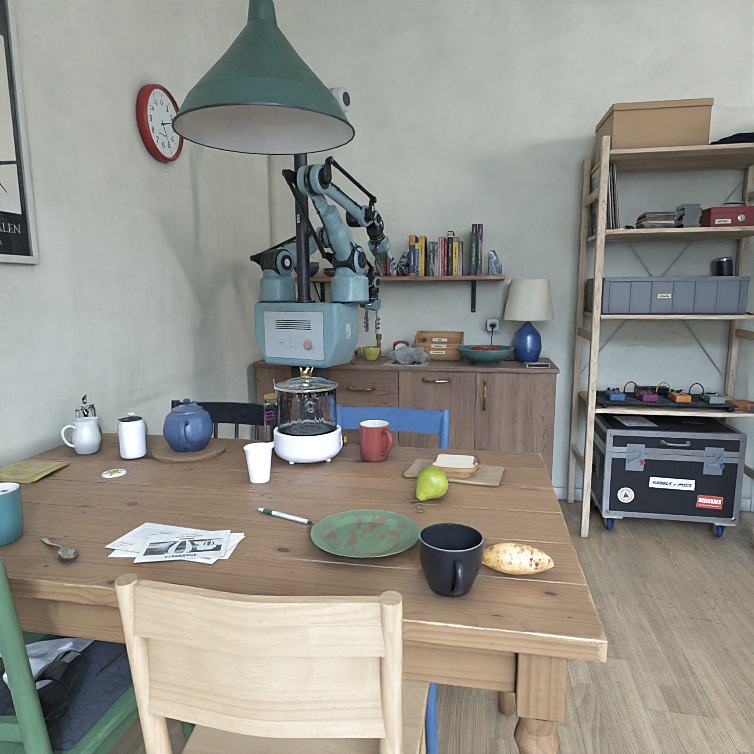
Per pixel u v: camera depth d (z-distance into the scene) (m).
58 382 1.660
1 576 0.753
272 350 2.242
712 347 2.929
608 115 2.515
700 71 2.747
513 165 2.976
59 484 1.321
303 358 2.175
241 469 1.422
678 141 2.422
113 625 0.947
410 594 0.836
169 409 2.257
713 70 2.736
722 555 2.516
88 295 1.778
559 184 2.948
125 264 1.958
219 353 2.676
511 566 0.869
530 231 3.011
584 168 2.862
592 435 2.628
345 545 0.978
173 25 2.221
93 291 1.800
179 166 2.288
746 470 2.690
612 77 2.824
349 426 1.753
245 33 1.055
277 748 0.910
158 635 0.704
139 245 2.035
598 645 0.726
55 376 1.648
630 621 2.024
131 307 1.997
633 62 2.796
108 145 1.855
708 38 2.719
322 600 0.666
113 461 1.496
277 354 2.233
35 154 1.556
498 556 0.879
